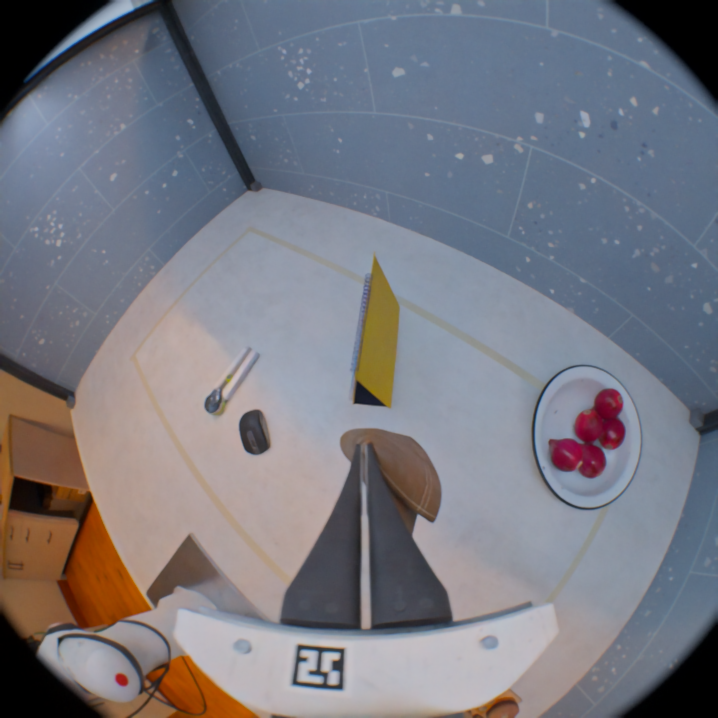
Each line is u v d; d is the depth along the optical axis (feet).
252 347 2.100
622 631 0.626
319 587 0.259
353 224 2.517
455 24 0.579
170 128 1.862
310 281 2.280
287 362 1.988
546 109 0.770
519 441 1.493
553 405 1.517
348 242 2.412
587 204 1.053
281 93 1.596
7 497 1.716
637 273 1.074
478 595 1.143
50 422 3.958
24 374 1.550
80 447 2.051
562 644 0.793
